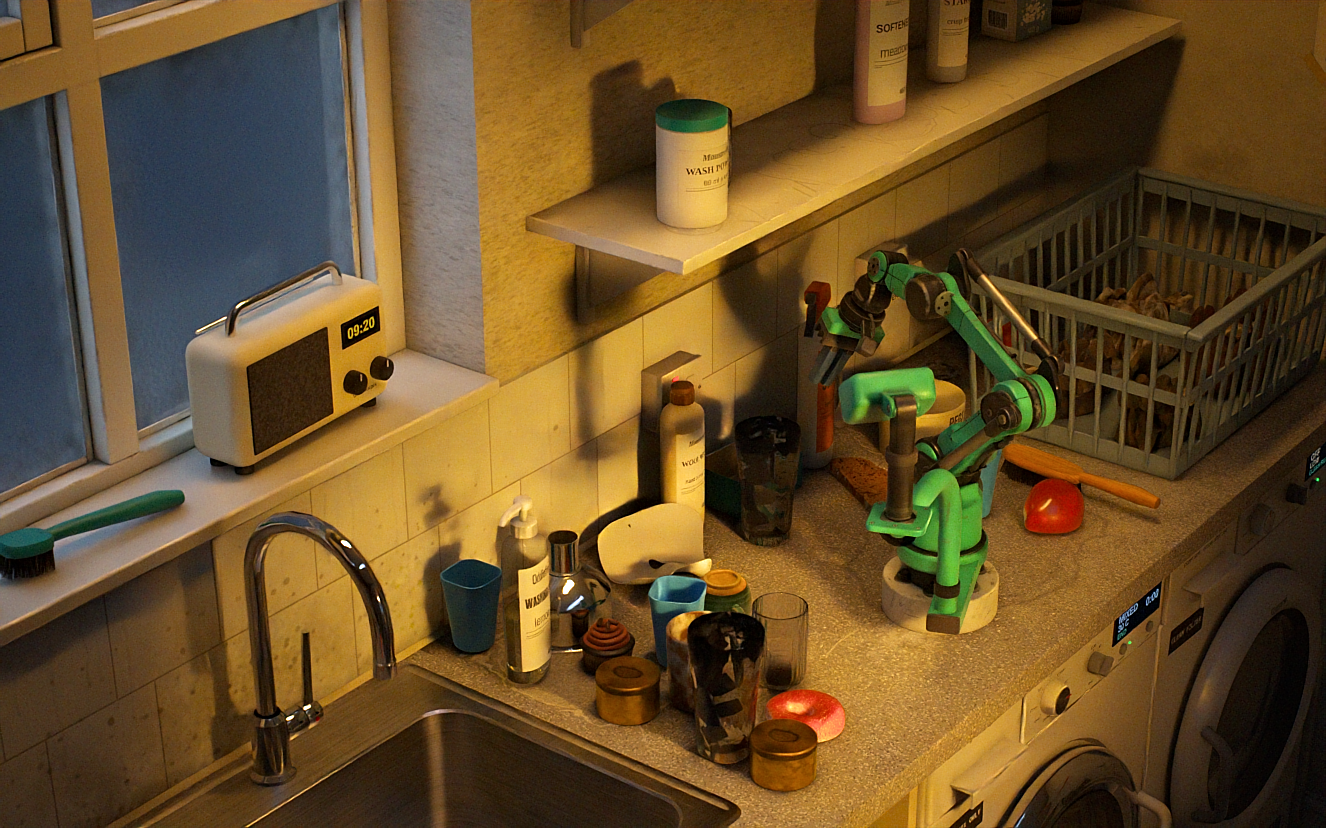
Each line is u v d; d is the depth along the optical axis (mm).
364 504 2775
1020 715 3005
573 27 2848
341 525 2753
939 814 2894
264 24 2635
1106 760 3177
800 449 3343
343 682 2831
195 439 2660
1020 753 2954
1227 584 3367
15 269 2488
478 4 2711
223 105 2660
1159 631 3318
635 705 2750
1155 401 3350
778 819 2593
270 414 2641
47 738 2471
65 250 2529
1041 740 3089
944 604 2805
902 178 3562
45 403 2570
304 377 2675
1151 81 3729
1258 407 3492
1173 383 3442
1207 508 3235
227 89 2659
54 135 2476
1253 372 3526
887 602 2971
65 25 2416
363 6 2751
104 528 2547
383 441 2746
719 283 3236
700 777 2667
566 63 2865
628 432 3160
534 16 2795
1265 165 3657
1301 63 3560
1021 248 3502
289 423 2672
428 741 2796
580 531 3133
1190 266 3803
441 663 2889
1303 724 3948
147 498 2551
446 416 2824
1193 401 3375
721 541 3162
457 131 2785
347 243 2882
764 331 3357
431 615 2931
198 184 2663
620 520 3123
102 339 2571
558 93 2868
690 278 3193
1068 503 3161
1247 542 3485
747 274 3285
